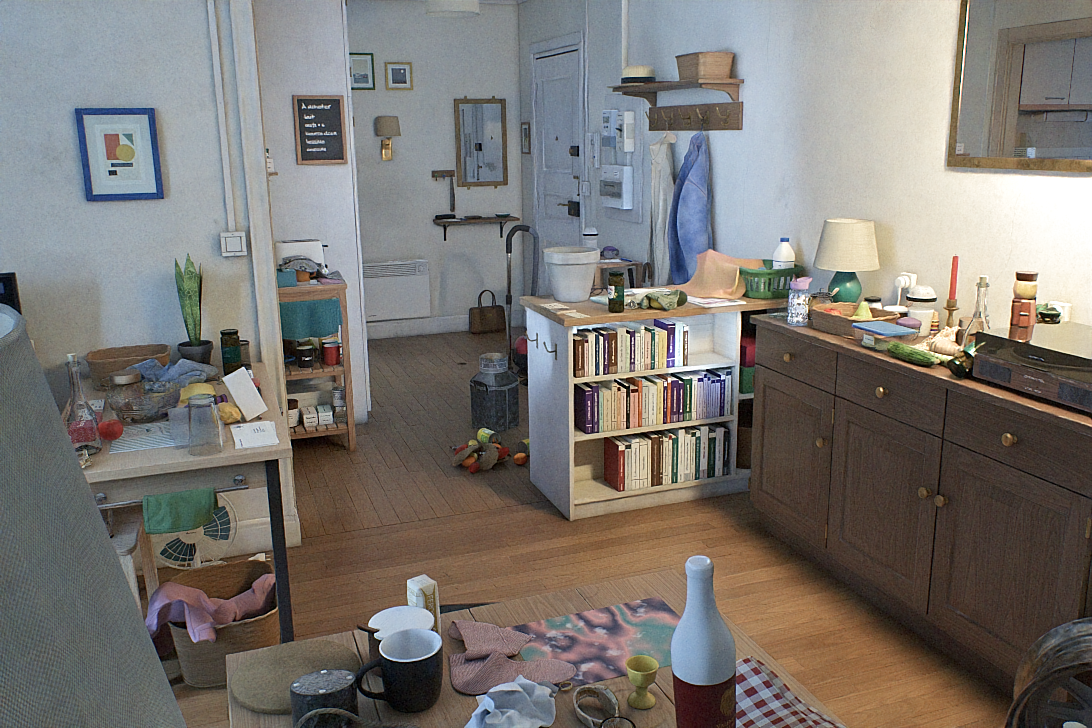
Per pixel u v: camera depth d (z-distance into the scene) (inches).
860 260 134.01
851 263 134.03
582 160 244.30
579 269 153.30
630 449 153.02
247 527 140.59
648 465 154.90
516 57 284.66
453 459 178.02
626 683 55.32
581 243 250.34
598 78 231.38
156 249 128.22
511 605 64.60
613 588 66.80
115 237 126.10
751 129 170.31
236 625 106.06
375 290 281.08
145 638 14.56
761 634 116.91
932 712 100.93
